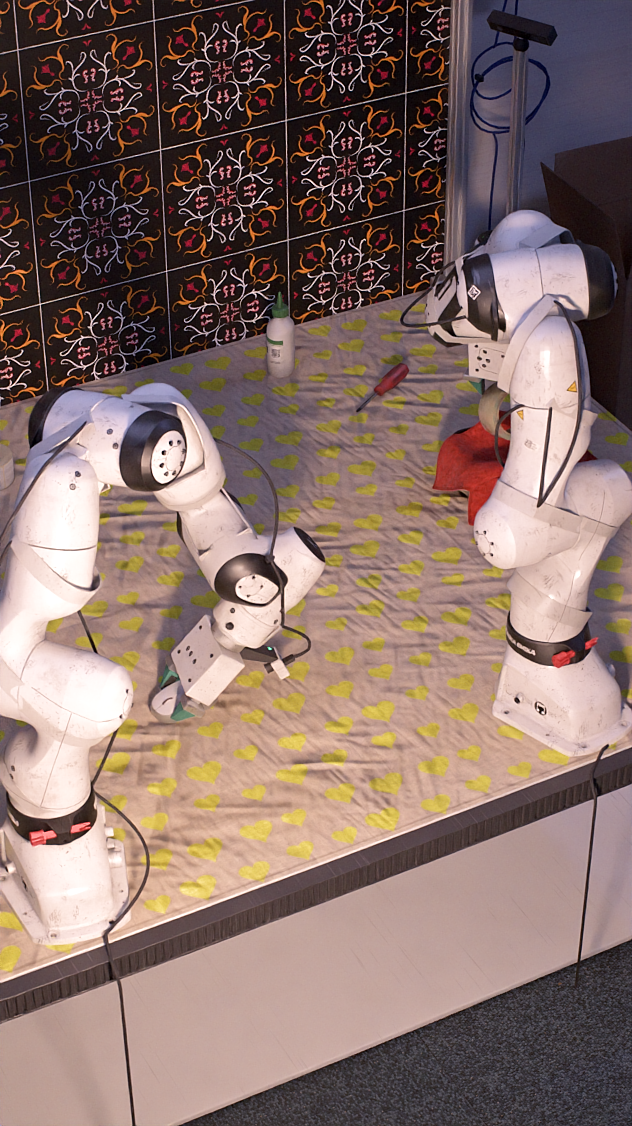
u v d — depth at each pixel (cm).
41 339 392.2
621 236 520.5
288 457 381.9
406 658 337.8
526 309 297.3
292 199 401.2
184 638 327.6
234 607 318.0
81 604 277.3
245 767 318.3
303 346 411.4
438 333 338.5
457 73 399.2
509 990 376.9
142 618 346.3
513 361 296.7
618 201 514.3
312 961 352.6
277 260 407.3
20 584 274.5
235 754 320.5
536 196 513.4
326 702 329.7
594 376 510.1
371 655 338.4
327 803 312.0
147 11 365.6
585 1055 364.9
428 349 410.2
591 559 312.6
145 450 272.6
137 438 272.9
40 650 278.9
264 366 405.9
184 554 359.7
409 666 336.2
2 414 393.9
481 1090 359.3
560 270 297.2
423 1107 356.6
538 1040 367.7
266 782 315.7
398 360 407.2
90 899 290.6
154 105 376.4
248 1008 344.7
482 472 363.4
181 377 403.1
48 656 278.0
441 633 342.6
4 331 387.5
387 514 368.1
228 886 299.0
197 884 299.3
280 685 332.9
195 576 354.9
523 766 317.8
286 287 411.7
